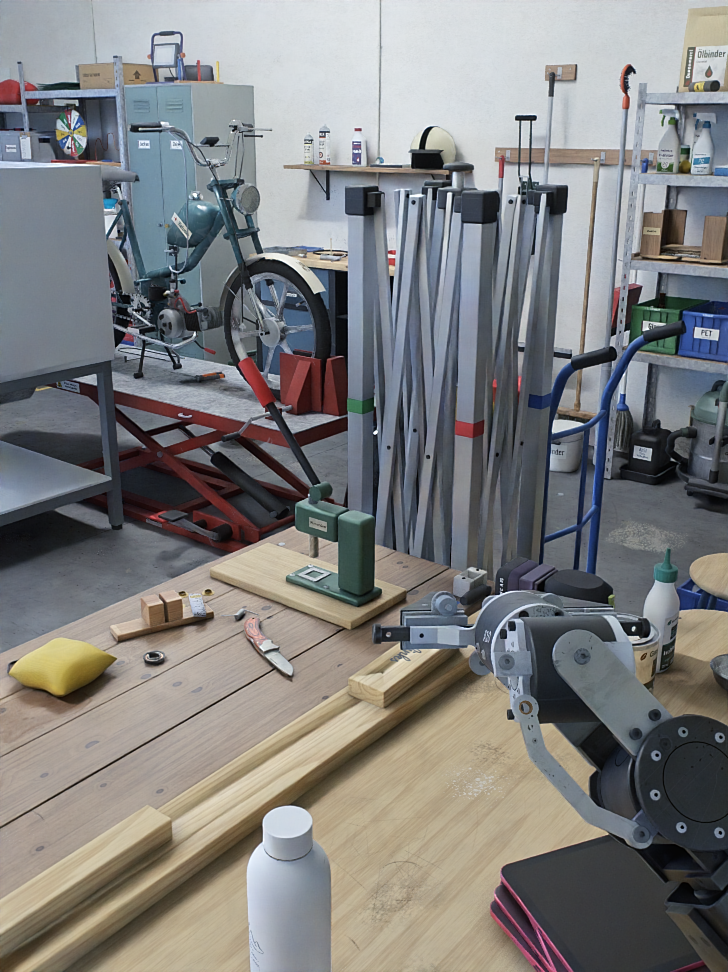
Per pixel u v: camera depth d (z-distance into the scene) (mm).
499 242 2102
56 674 1460
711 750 487
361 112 5592
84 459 4993
